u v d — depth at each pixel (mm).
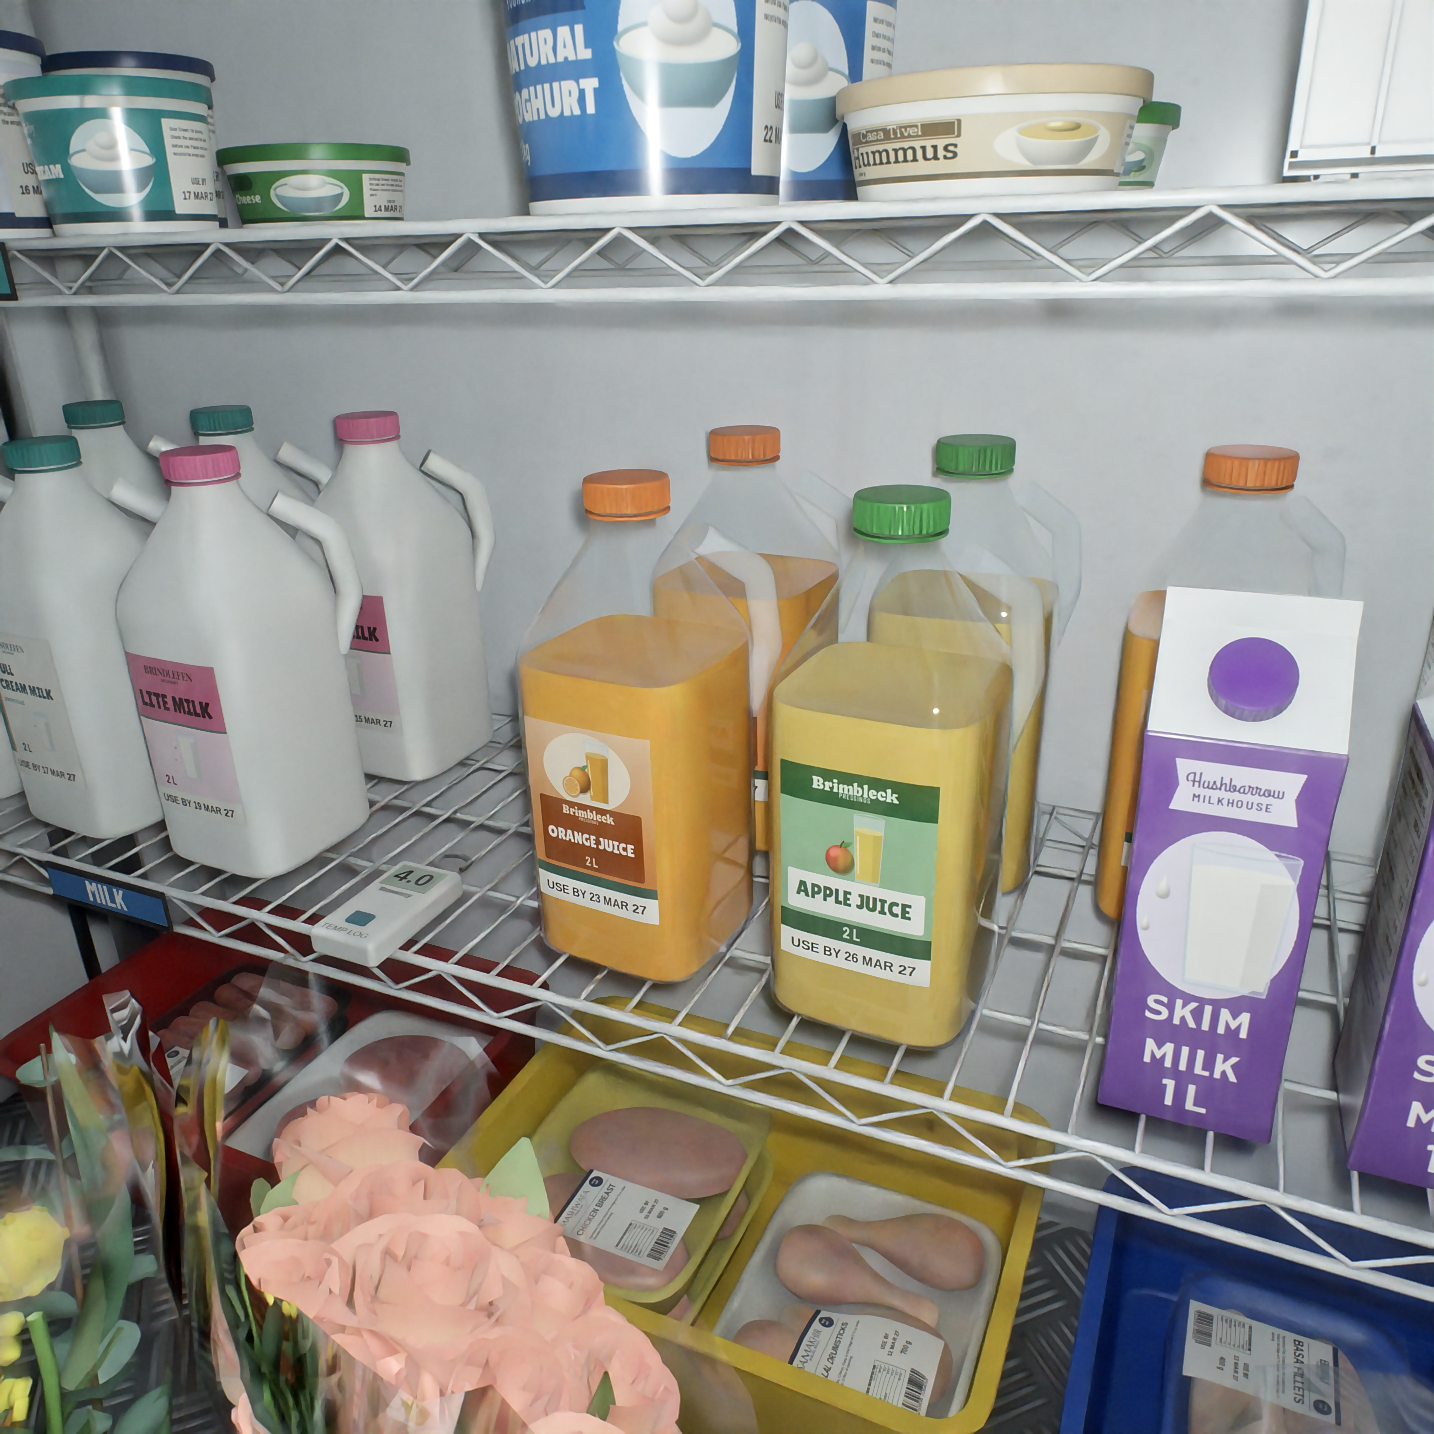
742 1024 993
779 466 792
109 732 752
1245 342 647
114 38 897
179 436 1023
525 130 477
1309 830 435
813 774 517
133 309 991
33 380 984
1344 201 401
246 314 941
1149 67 619
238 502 682
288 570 695
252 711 679
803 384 764
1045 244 672
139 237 535
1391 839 474
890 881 519
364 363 909
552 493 878
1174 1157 859
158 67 699
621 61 438
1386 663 676
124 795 770
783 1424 703
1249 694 428
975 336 707
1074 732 772
